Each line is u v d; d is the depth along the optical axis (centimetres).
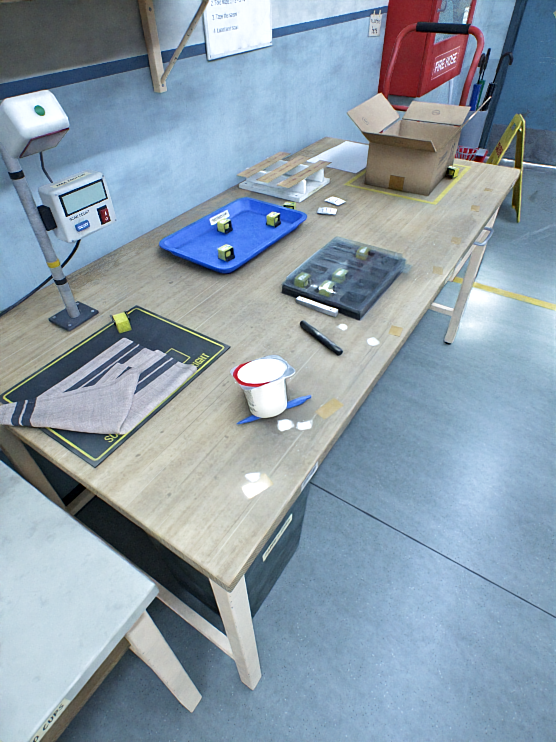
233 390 78.7
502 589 128.5
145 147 116.8
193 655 117.9
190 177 134.4
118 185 114.2
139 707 109.9
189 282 105.4
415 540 139.8
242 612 75.2
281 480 65.0
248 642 87.1
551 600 126.1
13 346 89.0
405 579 131.1
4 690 51.0
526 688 111.2
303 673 114.4
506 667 114.5
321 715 108.0
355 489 153.5
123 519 147.0
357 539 140.4
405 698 110.2
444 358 202.2
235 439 70.8
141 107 111.4
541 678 112.7
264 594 123.4
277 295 100.6
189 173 133.5
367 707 109.0
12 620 56.4
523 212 313.4
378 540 140.0
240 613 74.4
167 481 65.3
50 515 67.1
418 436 169.9
